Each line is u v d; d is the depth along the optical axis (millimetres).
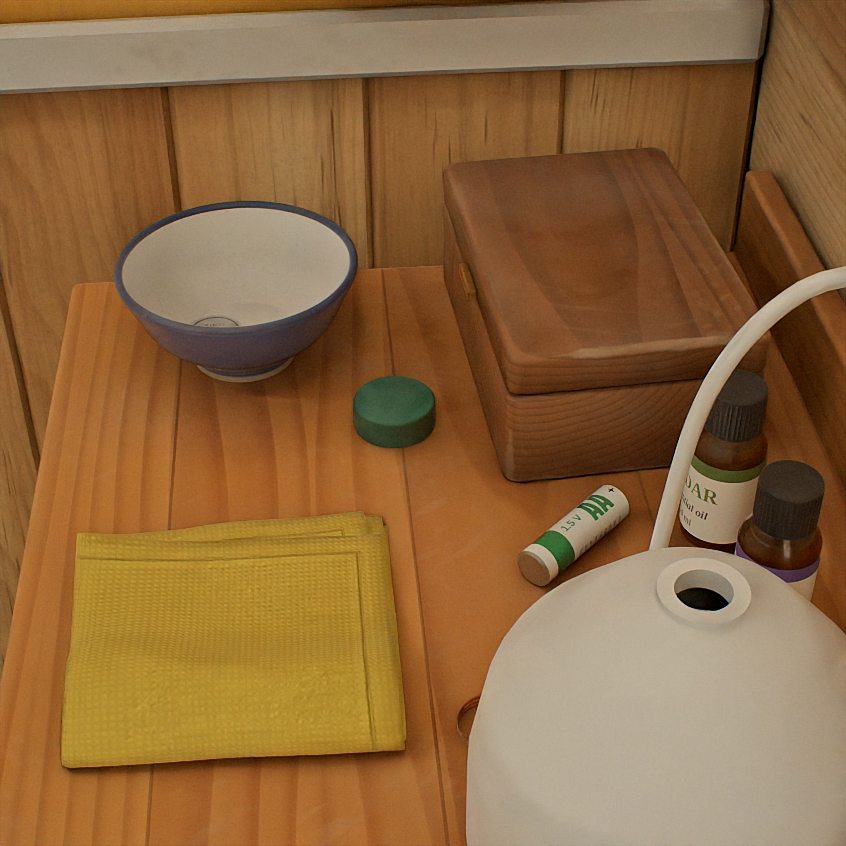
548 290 571
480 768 374
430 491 571
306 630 503
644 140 714
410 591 529
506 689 368
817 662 349
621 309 560
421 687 494
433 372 631
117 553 528
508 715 363
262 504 566
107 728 462
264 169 707
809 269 610
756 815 335
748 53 678
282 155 703
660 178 638
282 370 633
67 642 510
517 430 557
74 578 521
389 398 597
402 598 526
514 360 539
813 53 623
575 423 559
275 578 524
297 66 664
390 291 680
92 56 653
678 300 565
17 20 651
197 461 586
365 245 738
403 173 715
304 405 614
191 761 470
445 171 648
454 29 659
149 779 464
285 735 463
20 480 812
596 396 552
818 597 525
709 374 424
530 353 539
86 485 575
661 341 544
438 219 732
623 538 550
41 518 560
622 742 339
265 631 503
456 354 641
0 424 787
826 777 342
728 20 667
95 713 464
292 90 683
